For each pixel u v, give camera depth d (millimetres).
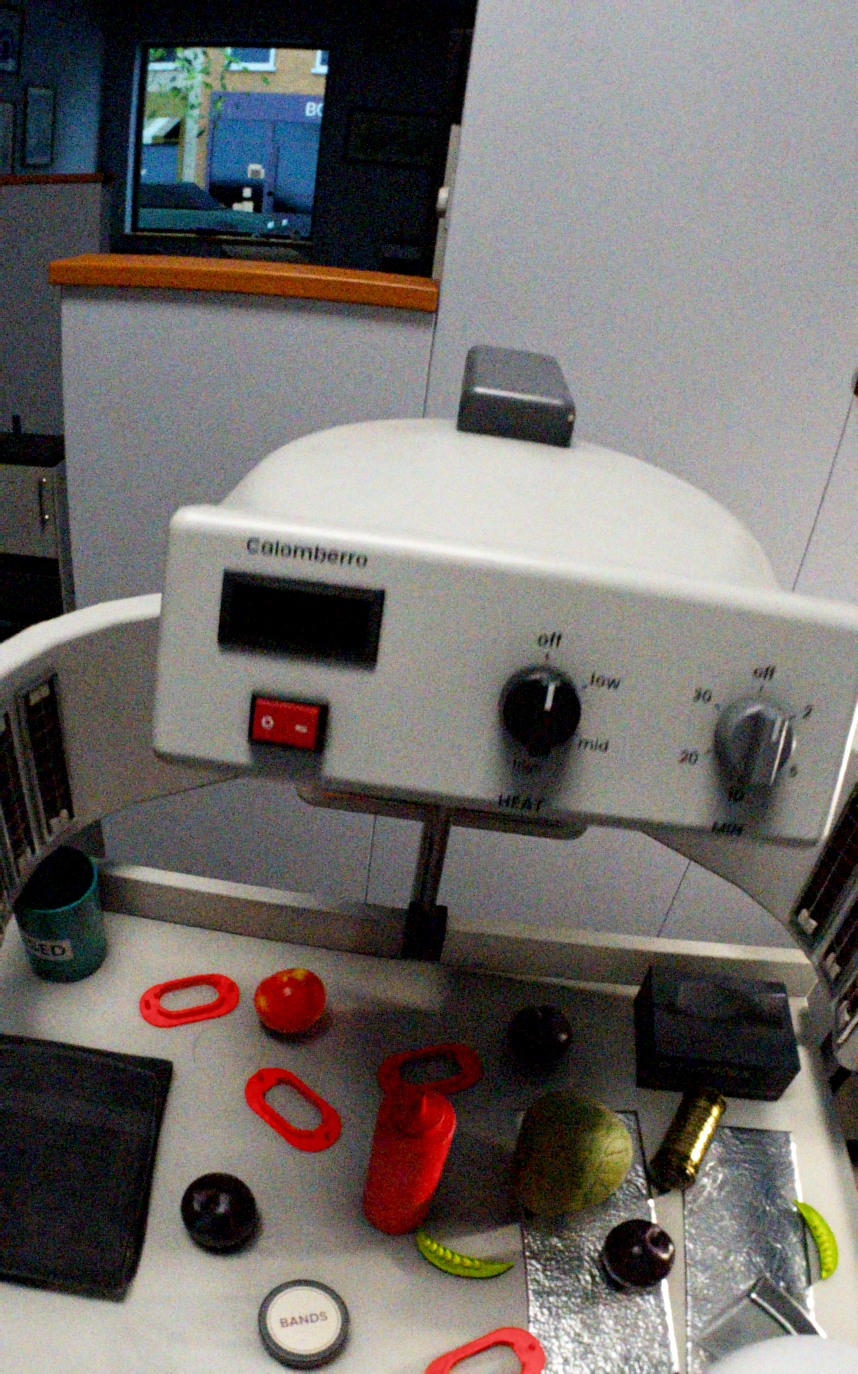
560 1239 639
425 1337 558
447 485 465
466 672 341
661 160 795
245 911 860
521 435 567
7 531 2650
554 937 855
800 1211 661
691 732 344
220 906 860
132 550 1094
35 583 2746
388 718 346
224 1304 560
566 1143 620
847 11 672
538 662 339
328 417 984
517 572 331
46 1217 560
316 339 933
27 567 2717
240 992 821
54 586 2748
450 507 442
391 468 483
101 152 6117
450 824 784
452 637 338
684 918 1389
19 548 2682
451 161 1241
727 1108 761
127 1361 506
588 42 732
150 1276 568
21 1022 746
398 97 5830
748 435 955
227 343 940
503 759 349
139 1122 651
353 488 457
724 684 339
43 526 2634
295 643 338
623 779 350
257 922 868
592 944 853
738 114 757
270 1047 772
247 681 344
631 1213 663
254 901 851
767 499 995
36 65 4699
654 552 436
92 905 770
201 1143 677
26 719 649
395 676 342
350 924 858
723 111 758
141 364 958
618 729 345
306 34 5563
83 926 766
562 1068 789
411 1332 560
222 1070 743
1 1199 563
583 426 968
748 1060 743
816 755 345
